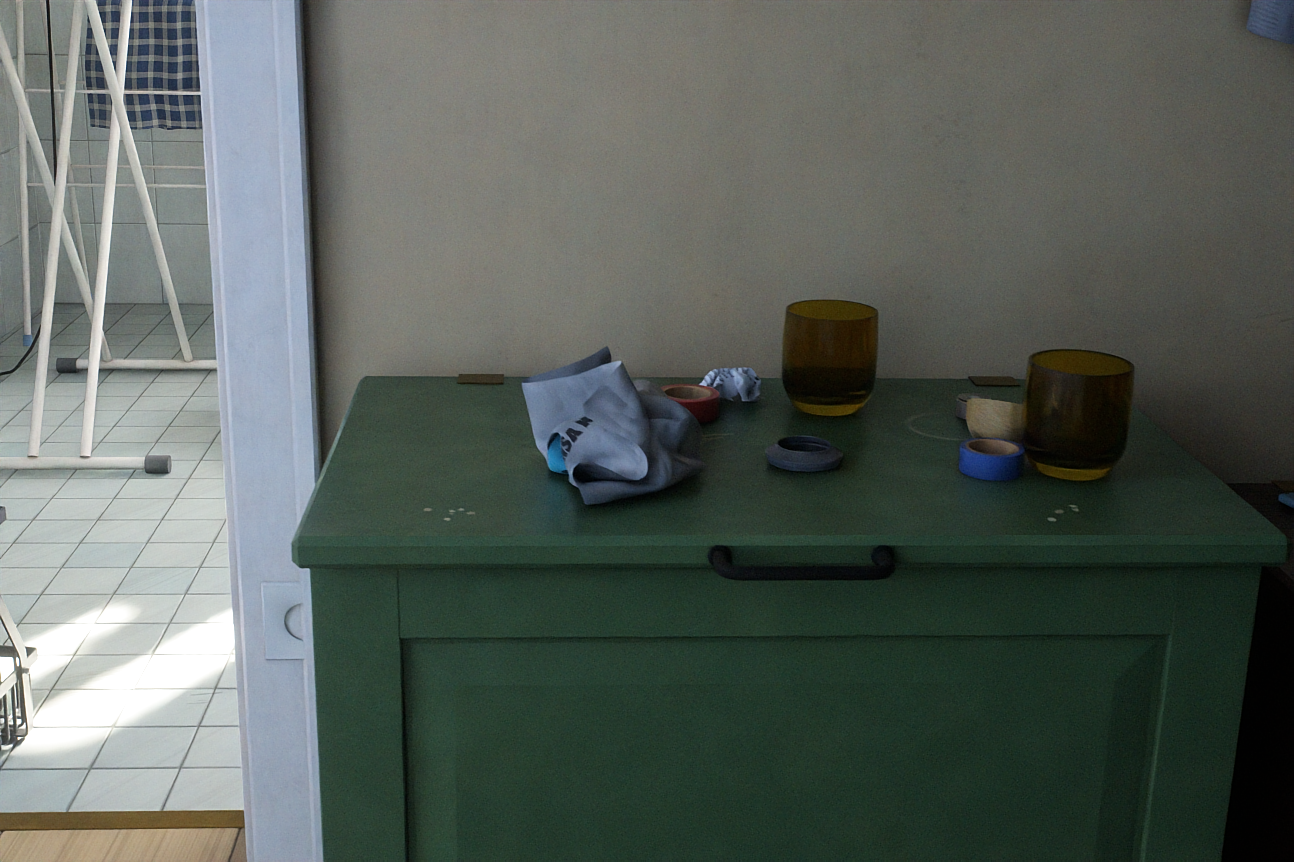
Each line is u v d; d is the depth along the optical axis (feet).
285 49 4.611
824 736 3.867
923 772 3.909
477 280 4.917
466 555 3.587
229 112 4.670
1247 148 4.923
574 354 5.000
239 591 5.111
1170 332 5.082
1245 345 5.108
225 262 4.796
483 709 3.798
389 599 3.699
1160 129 4.892
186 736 6.531
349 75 4.722
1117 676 3.864
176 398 11.014
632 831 3.914
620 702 3.812
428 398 4.599
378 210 4.840
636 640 3.783
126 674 7.048
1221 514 3.817
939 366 5.074
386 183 4.818
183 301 13.619
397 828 3.872
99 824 5.882
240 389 4.911
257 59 4.630
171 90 12.092
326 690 3.757
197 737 6.526
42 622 7.541
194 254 13.509
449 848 3.904
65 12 12.891
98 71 12.040
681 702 3.820
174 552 8.389
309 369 4.887
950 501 3.866
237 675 5.242
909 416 4.523
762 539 3.624
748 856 3.951
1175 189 4.949
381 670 3.750
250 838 5.417
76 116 13.131
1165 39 4.814
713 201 4.884
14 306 12.728
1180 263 5.018
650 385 4.152
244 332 4.860
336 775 3.822
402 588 3.693
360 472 3.982
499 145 4.803
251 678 5.190
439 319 4.946
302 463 4.972
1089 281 5.020
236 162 4.712
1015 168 4.903
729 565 3.522
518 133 4.796
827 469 4.052
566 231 4.888
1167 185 4.944
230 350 4.874
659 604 3.739
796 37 4.756
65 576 8.062
